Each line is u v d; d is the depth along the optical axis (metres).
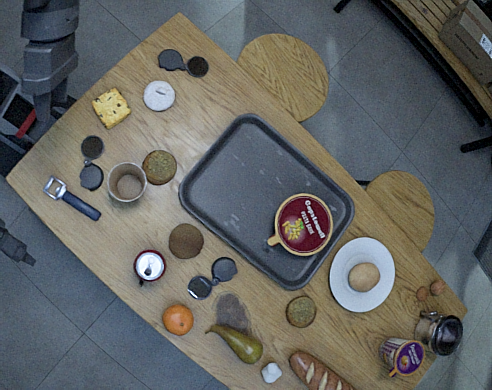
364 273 0.959
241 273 0.936
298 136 0.996
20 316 1.639
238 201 0.945
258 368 0.926
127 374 1.733
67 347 1.680
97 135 0.887
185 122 0.936
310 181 0.989
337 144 2.061
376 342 1.001
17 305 1.641
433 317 0.970
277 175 0.971
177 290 0.900
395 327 1.017
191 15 1.944
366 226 1.018
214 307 0.916
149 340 1.773
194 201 0.922
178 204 0.917
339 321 0.981
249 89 0.977
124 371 1.731
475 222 2.246
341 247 0.998
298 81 1.328
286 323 0.950
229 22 1.987
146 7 1.895
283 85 1.315
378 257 1.009
